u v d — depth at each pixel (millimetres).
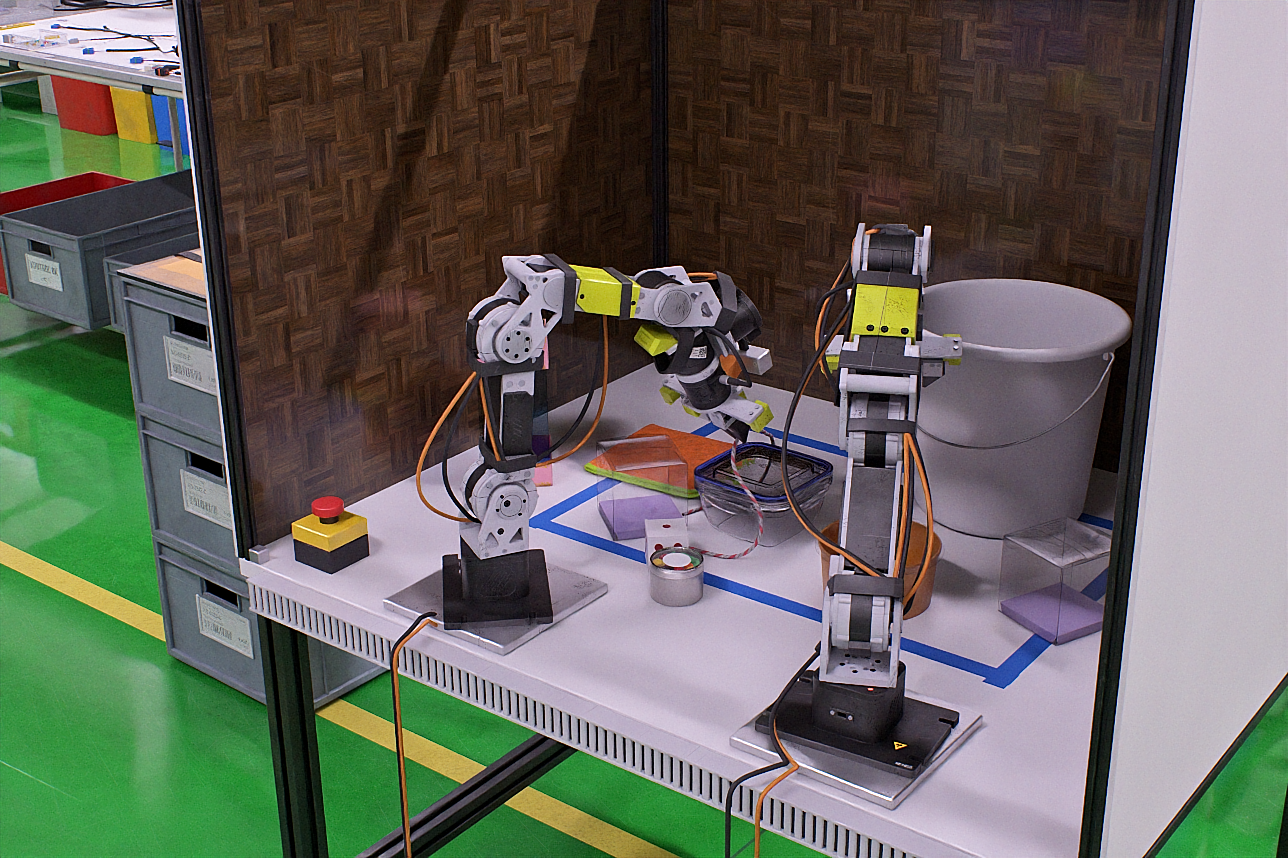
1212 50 1276
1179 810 1760
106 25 5144
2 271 5166
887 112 2457
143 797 3028
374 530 2267
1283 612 1848
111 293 4826
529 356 1943
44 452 4469
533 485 2017
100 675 3418
